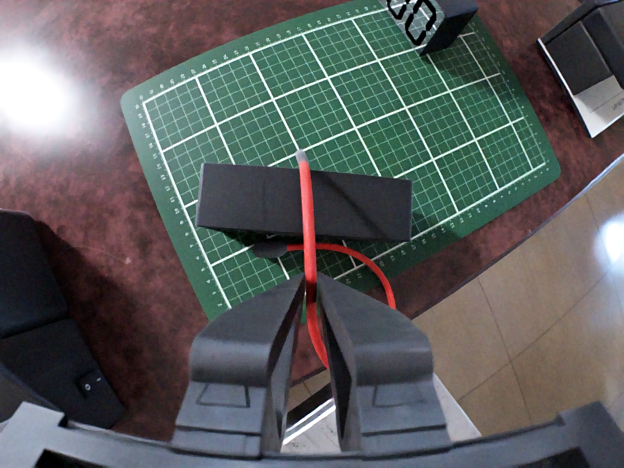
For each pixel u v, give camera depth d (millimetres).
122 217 225
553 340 1154
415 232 239
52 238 219
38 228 218
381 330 76
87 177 224
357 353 68
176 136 229
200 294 225
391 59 246
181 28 237
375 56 245
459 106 248
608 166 264
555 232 1178
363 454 53
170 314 224
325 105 239
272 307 95
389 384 67
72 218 222
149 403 219
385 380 66
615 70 194
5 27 222
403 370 66
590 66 216
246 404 62
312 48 241
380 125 242
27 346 152
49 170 222
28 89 223
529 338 1144
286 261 231
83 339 211
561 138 259
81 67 228
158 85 230
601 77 211
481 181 246
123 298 222
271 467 50
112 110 229
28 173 220
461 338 1120
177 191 227
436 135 245
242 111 234
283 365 104
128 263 224
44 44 226
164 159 228
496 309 1137
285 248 220
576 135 262
